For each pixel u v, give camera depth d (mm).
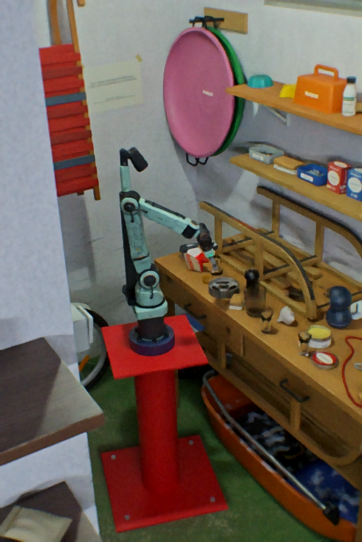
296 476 2639
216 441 3109
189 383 3499
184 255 2822
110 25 3091
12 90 909
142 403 2646
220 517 2719
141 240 2366
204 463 2970
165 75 3301
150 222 3602
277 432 3018
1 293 1013
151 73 3284
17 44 890
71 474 1216
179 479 2884
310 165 2702
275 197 2984
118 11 3086
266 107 2782
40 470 1176
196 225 2329
